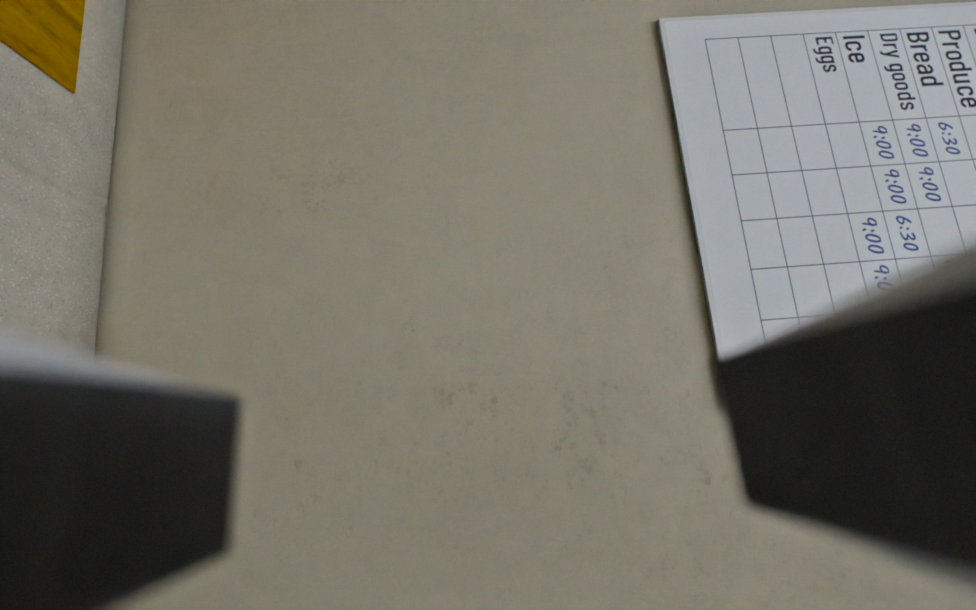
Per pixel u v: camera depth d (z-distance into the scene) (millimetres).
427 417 366
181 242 391
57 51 351
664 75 432
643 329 384
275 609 337
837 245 395
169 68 424
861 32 439
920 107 424
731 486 360
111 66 408
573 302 387
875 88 427
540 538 350
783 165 409
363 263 390
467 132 417
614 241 399
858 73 430
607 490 358
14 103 316
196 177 403
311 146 411
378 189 404
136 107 415
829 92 425
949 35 440
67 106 359
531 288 389
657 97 428
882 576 349
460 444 362
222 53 428
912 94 426
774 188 405
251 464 356
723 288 385
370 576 342
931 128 419
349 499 353
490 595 341
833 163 410
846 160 411
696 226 396
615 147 417
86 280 364
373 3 442
